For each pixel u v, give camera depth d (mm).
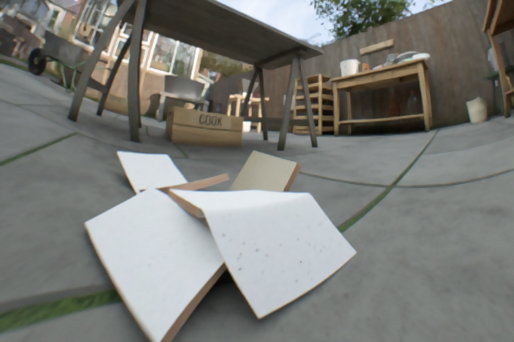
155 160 291
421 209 189
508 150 234
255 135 2249
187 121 856
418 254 82
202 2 917
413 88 2368
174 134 782
